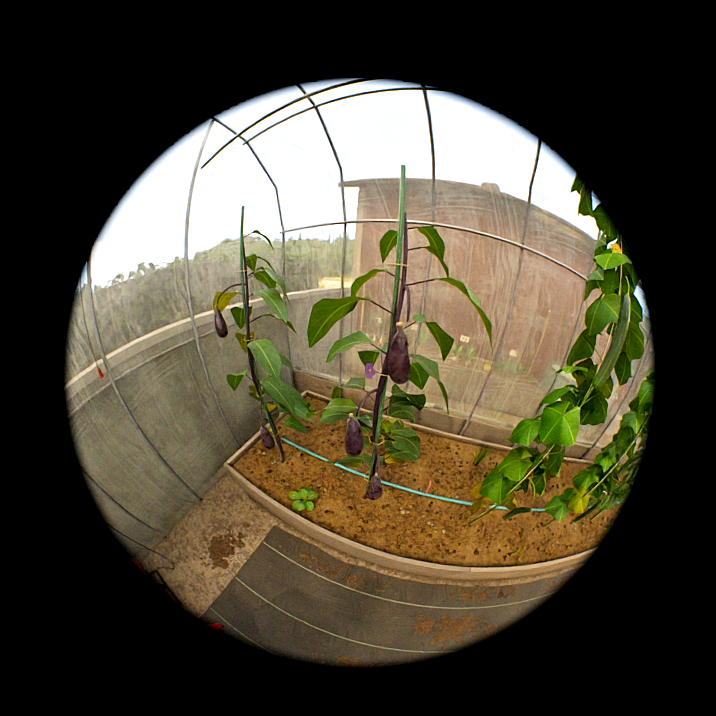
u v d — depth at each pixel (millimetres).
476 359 2267
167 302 721
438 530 615
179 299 805
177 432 744
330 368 2575
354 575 619
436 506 731
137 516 329
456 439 1118
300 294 1573
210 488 919
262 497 693
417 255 2027
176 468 716
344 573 628
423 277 2131
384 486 834
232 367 1113
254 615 275
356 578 604
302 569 618
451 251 1832
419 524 652
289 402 669
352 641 234
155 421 599
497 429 1107
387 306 2501
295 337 1707
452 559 475
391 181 1450
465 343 2283
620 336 104
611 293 116
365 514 705
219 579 397
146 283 520
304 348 1892
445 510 705
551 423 289
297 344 1765
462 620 264
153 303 623
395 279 337
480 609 292
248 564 558
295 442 1049
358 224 2073
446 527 620
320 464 931
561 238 1010
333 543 659
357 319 2759
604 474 249
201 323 802
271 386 634
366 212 1956
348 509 714
